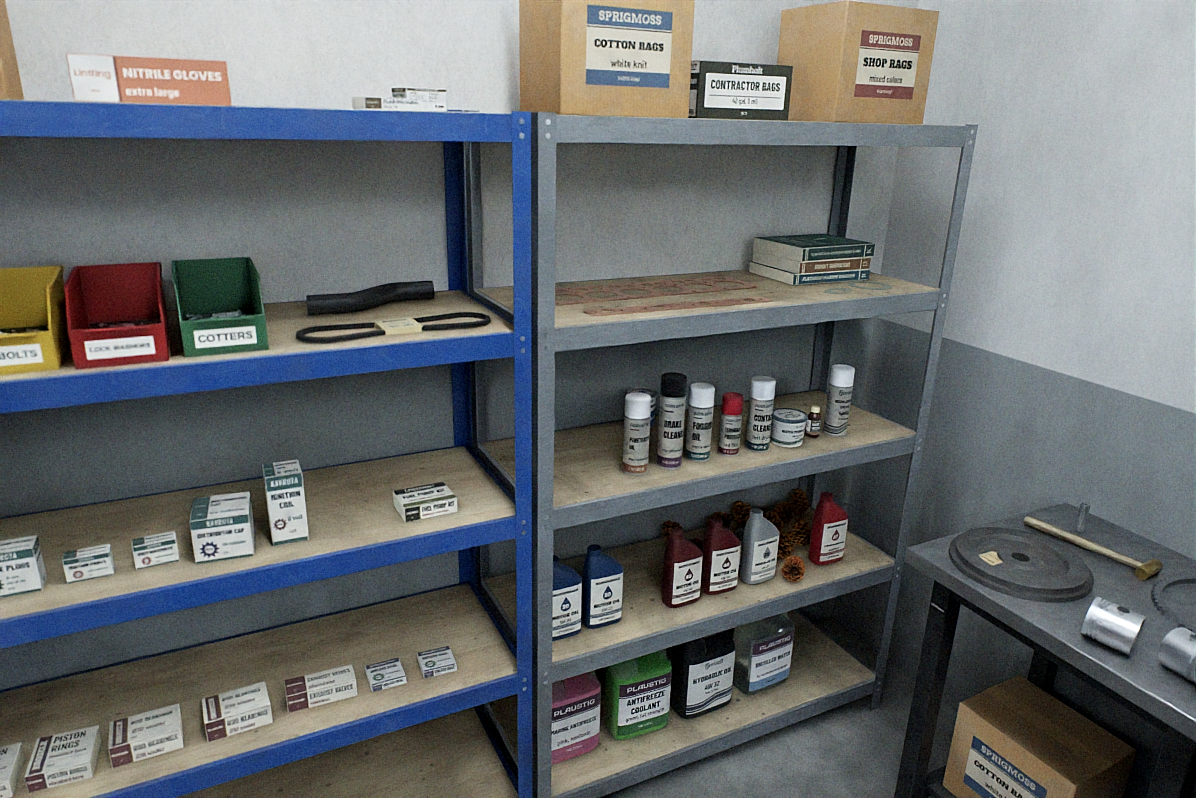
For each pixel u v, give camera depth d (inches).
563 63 64.63
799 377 106.63
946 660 79.34
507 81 77.68
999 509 95.64
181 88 54.44
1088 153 81.08
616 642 82.26
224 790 84.22
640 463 80.16
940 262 98.68
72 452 70.53
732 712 97.32
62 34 61.51
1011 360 91.73
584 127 63.25
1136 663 61.40
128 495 73.66
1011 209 89.36
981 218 92.85
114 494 73.10
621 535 101.18
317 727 69.87
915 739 82.44
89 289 61.70
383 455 83.63
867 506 115.13
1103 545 78.66
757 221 95.92
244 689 71.25
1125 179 78.24
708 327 74.59
